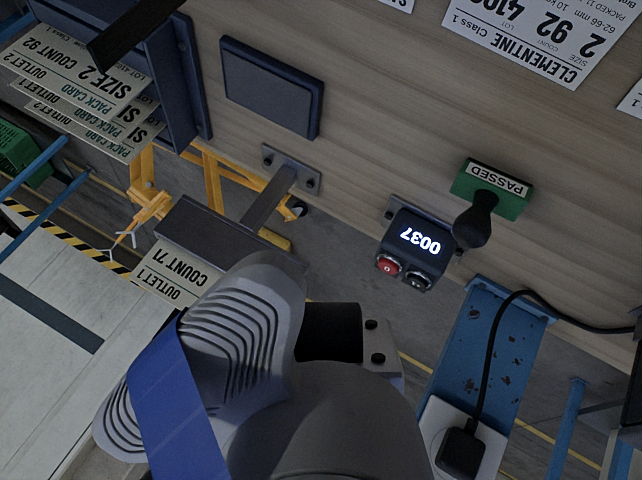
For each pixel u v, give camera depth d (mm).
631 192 357
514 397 496
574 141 349
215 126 589
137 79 484
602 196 374
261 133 549
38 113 538
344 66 406
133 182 1881
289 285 145
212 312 147
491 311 538
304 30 397
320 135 496
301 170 559
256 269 144
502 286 540
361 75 404
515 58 320
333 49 397
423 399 495
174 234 514
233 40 446
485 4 302
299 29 399
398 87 393
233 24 435
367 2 347
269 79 446
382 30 359
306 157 540
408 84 386
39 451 3864
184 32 463
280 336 147
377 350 206
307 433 136
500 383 501
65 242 4767
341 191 558
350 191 548
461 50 338
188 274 503
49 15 488
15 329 4339
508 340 524
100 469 2129
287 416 144
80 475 2113
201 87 530
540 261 473
